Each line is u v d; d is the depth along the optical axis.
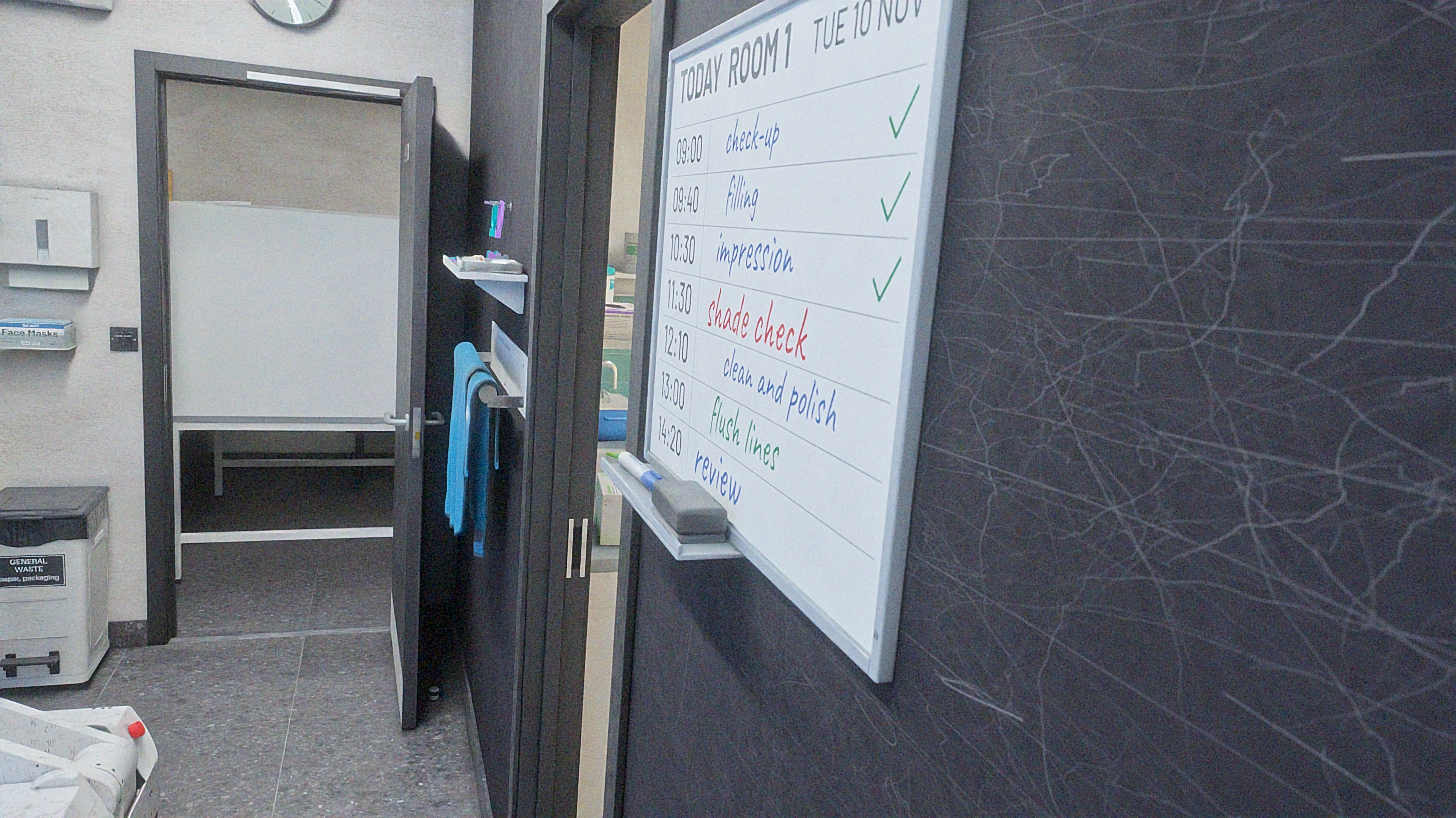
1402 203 0.320
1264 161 0.370
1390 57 0.325
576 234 2.022
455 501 2.466
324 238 4.284
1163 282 0.417
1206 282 0.395
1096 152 0.457
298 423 4.400
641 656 1.221
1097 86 0.457
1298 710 0.353
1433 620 0.309
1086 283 0.462
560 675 2.201
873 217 0.645
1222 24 0.390
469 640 3.442
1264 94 0.371
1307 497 0.351
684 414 1.037
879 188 0.638
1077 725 0.463
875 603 0.634
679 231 1.066
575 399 2.097
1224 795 0.383
